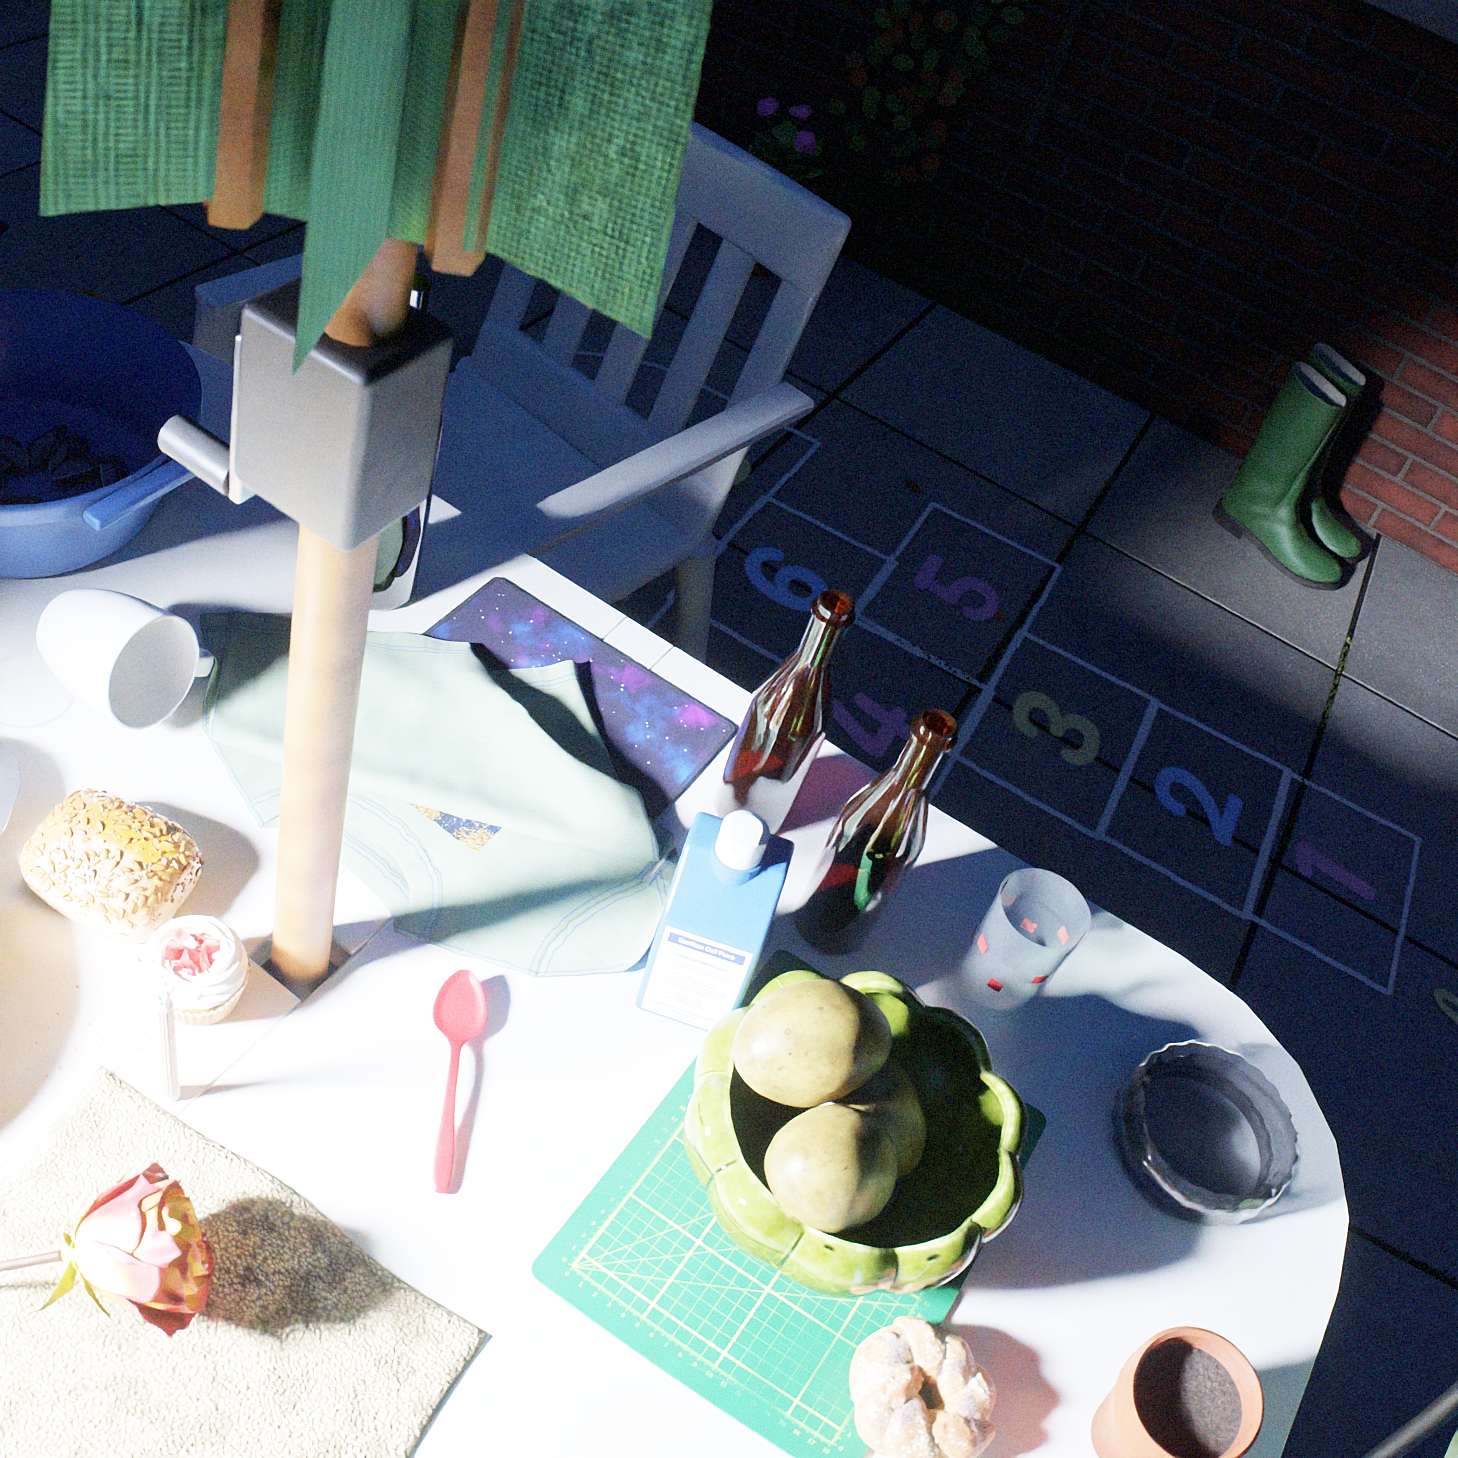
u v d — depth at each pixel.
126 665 1.048
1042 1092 0.904
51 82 0.476
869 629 2.314
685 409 1.758
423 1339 0.708
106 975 0.852
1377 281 2.646
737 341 2.945
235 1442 0.640
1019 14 2.818
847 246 3.326
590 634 1.183
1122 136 2.838
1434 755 2.305
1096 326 3.045
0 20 3.546
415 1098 0.830
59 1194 0.730
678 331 2.934
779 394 1.639
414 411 0.612
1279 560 2.665
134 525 1.134
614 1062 0.875
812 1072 0.756
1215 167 2.750
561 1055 0.872
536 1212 0.784
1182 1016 0.970
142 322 1.229
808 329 3.036
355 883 0.948
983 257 3.136
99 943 0.869
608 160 0.486
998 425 2.883
